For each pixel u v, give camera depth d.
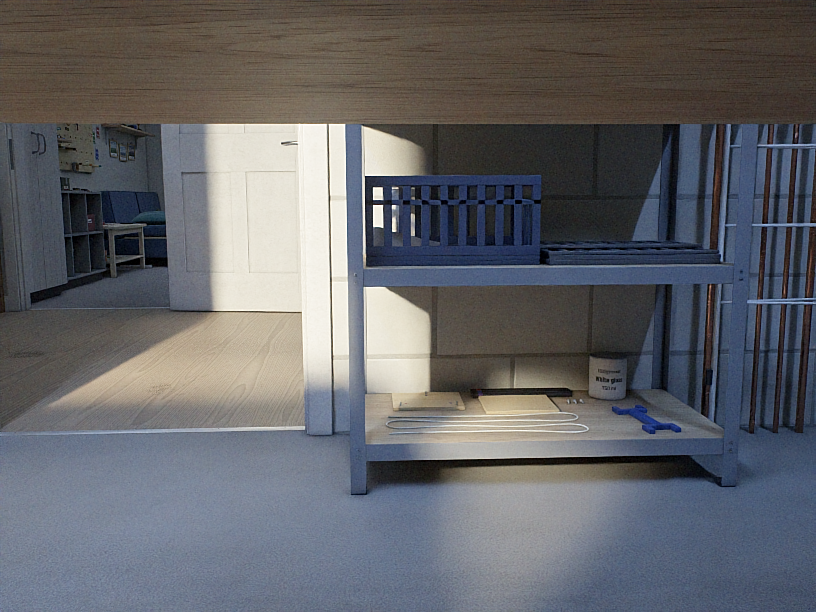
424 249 1.669
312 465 1.865
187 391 2.596
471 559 1.375
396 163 2.018
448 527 1.509
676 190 2.030
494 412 1.892
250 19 0.214
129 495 1.681
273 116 0.460
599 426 1.788
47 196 5.017
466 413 1.900
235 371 2.898
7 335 3.701
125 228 6.672
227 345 3.420
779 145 1.846
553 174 2.044
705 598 1.239
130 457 1.930
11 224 4.427
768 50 0.263
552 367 2.121
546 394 2.050
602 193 2.056
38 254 4.874
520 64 0.287
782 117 0.479
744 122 0.509
